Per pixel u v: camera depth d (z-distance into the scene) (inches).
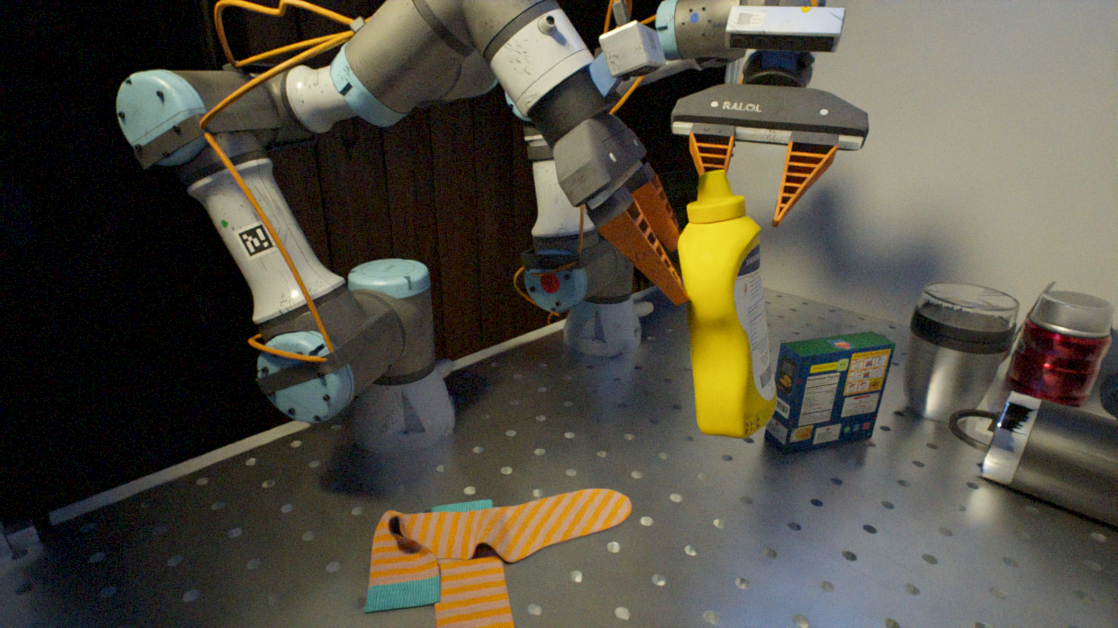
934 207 37.95
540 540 21.80
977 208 36.30
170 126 18.37
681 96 82.22
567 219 30.23
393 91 16.60
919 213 38.65
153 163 19.01
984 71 34.34
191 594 19.73
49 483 66.90
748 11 19.16
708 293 15.61
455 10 15.15
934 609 19.23
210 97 19.03
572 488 24.68
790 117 19.55
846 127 18.99
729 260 15.45
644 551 21.46
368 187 53.15
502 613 18.85
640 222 15.37
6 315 112.18
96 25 171.08
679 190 74.95
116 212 146.21
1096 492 21.84
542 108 15.53
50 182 174.09
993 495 24.50
